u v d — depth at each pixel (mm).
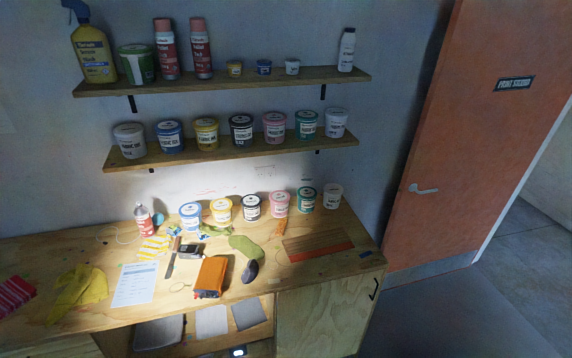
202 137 1244
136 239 1419
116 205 1483
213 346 1428
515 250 2656
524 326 2076
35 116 1167
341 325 1564
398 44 1393
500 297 2259
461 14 1165
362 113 1557
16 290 1171
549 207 3039
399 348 1928
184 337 1458
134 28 1090
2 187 1288
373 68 1428
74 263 1299
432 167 1626
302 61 1320
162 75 1155
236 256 1357
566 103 1705
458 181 1766
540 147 1871
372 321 2073
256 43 1228
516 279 2399
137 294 1184
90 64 1005
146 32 1106
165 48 1036
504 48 1319
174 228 1462
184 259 1334
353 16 1268
